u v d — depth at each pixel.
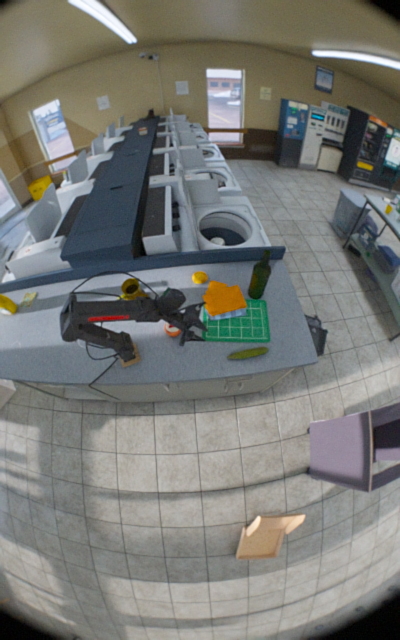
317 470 1.060
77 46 0.985
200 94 2.737
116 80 2.304
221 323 0.961
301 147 3.312
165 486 1.276
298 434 1.403
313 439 1.240
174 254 1.089
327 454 1.007
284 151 3.446
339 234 2.535
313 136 3.057
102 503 1.179
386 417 0.705
